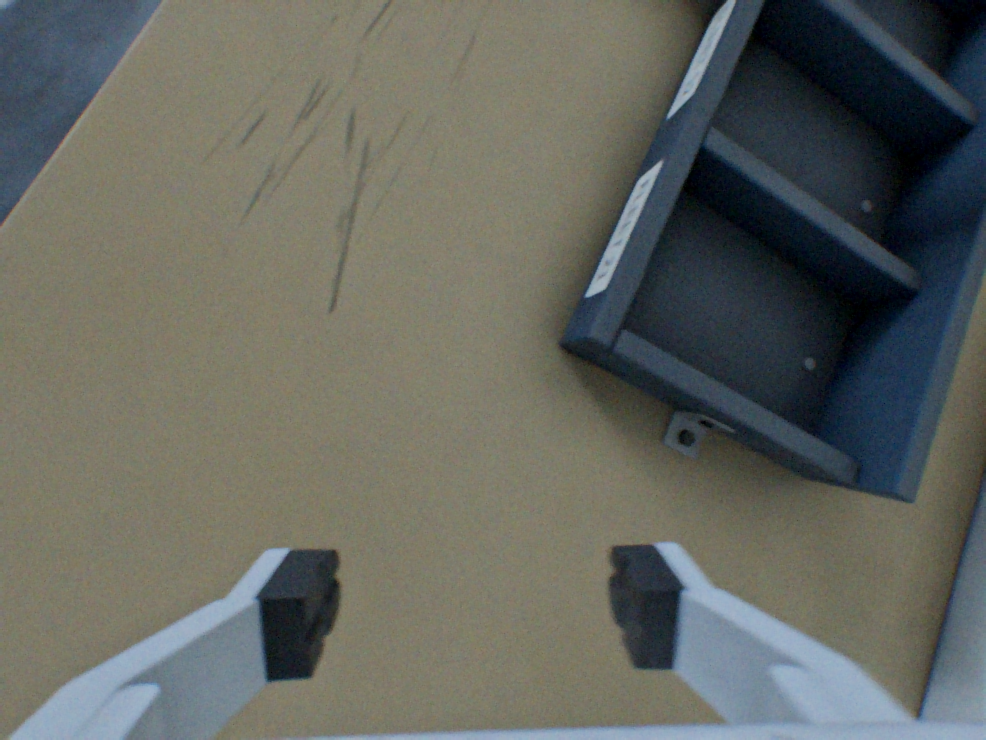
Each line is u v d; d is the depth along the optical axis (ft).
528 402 0.648
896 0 0.860
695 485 0.711
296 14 0.595
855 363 0.745
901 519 0.814
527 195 0.665
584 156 0.692
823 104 0.802
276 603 0.245
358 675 0.572
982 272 0.662
